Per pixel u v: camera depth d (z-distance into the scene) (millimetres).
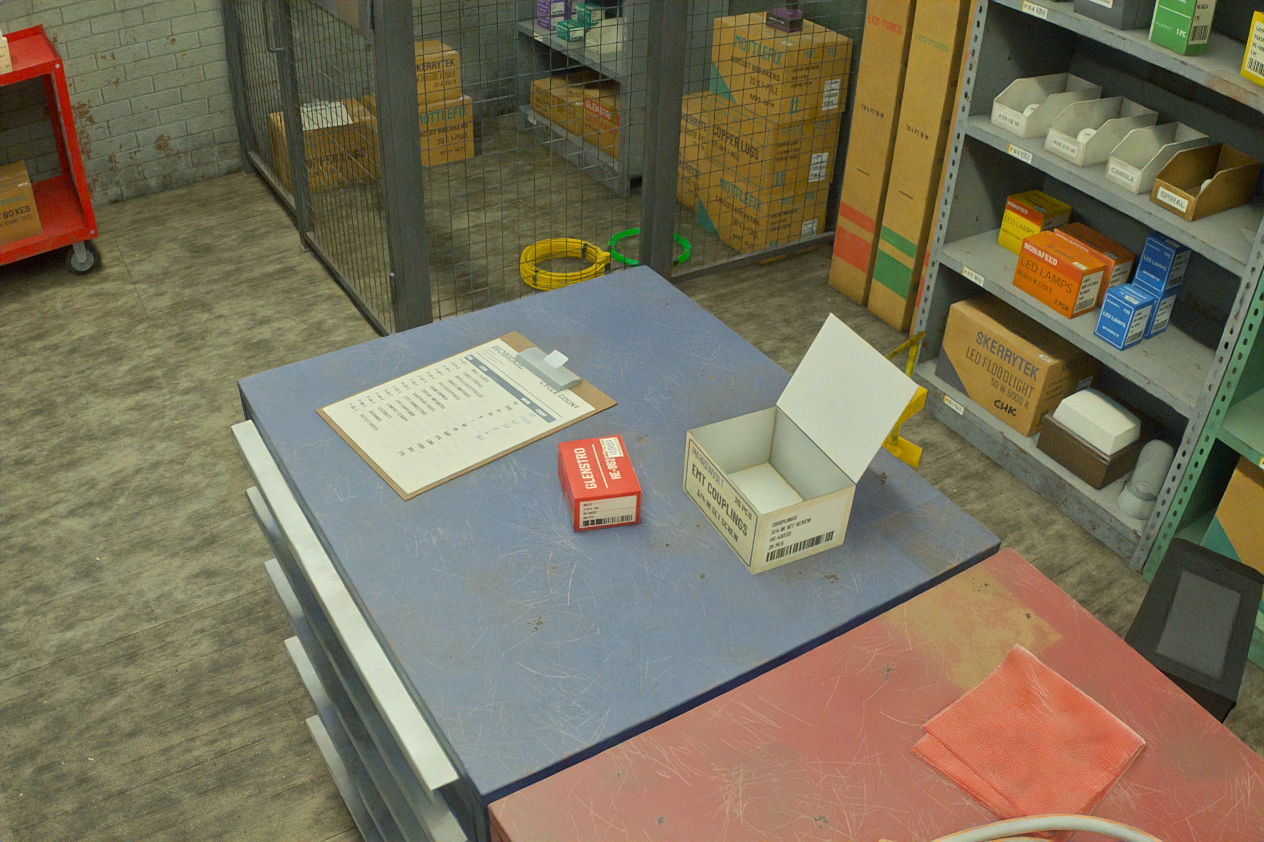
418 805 1082
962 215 2854
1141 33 2163
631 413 1388
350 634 1122
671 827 904
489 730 984
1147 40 2117
